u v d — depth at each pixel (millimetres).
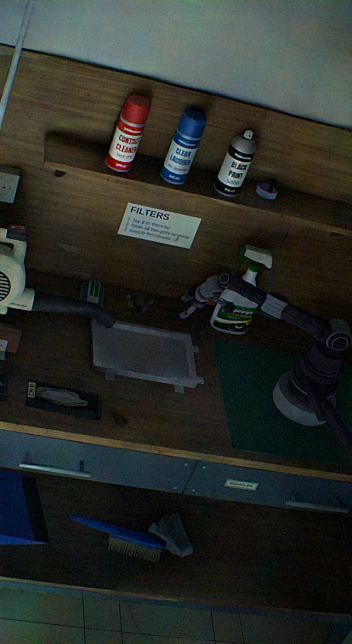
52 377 2689
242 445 2744
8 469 3231
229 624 3373
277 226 3006
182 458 2680
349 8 2611
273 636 3397
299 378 2851
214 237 3002
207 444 2707
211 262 3058
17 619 3102
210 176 2826
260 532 3409
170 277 3073
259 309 3197
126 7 2530
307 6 2593
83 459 2634
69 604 3212
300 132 2813
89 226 2919
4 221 2867
